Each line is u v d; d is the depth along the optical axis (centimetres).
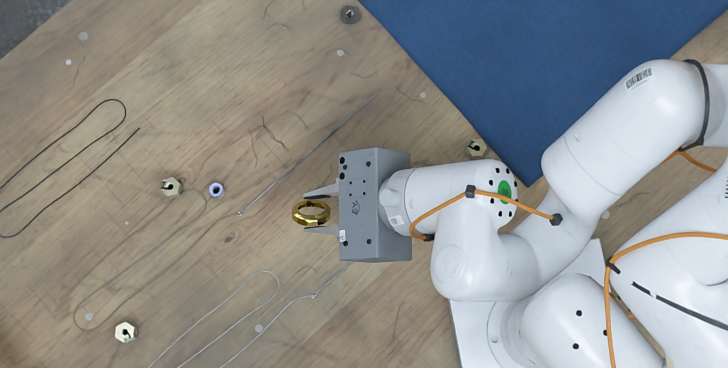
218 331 141.7
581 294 110.1
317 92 145.8
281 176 144.1
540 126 144.3
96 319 141.9
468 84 145.6
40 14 229.4
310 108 145.5
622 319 110.6
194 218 143.6
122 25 146.9
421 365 141.2
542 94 145.0
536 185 144.2
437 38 146.4
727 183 100.2
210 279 142.6
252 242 143.2
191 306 142.1
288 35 146.8
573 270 141.1
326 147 144.8
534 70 145.8
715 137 112.3
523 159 144.1
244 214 143.7
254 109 145.5
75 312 142.0
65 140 144.9
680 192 144.1
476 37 146.5
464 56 146.1
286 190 144.1
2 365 141.1
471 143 142.3
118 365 141.1
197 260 142.9
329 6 147.3
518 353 127.9
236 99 145.6
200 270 142.7
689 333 103.7
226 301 142.2
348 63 146.3
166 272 142.7
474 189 115.4
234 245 143.1
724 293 103.8
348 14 147.1
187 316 142.0
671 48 145.9
